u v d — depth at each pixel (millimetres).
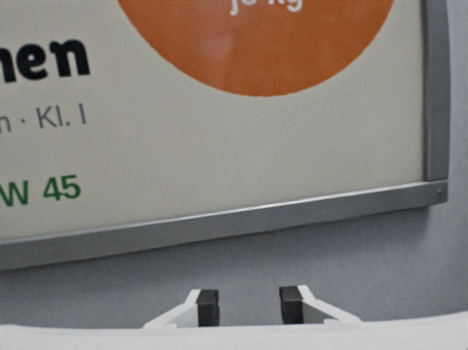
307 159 189
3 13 150
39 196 169
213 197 184
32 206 170
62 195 171
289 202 188
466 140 214
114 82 164
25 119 161
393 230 218
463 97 208
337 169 193
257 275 209
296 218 189
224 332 67
